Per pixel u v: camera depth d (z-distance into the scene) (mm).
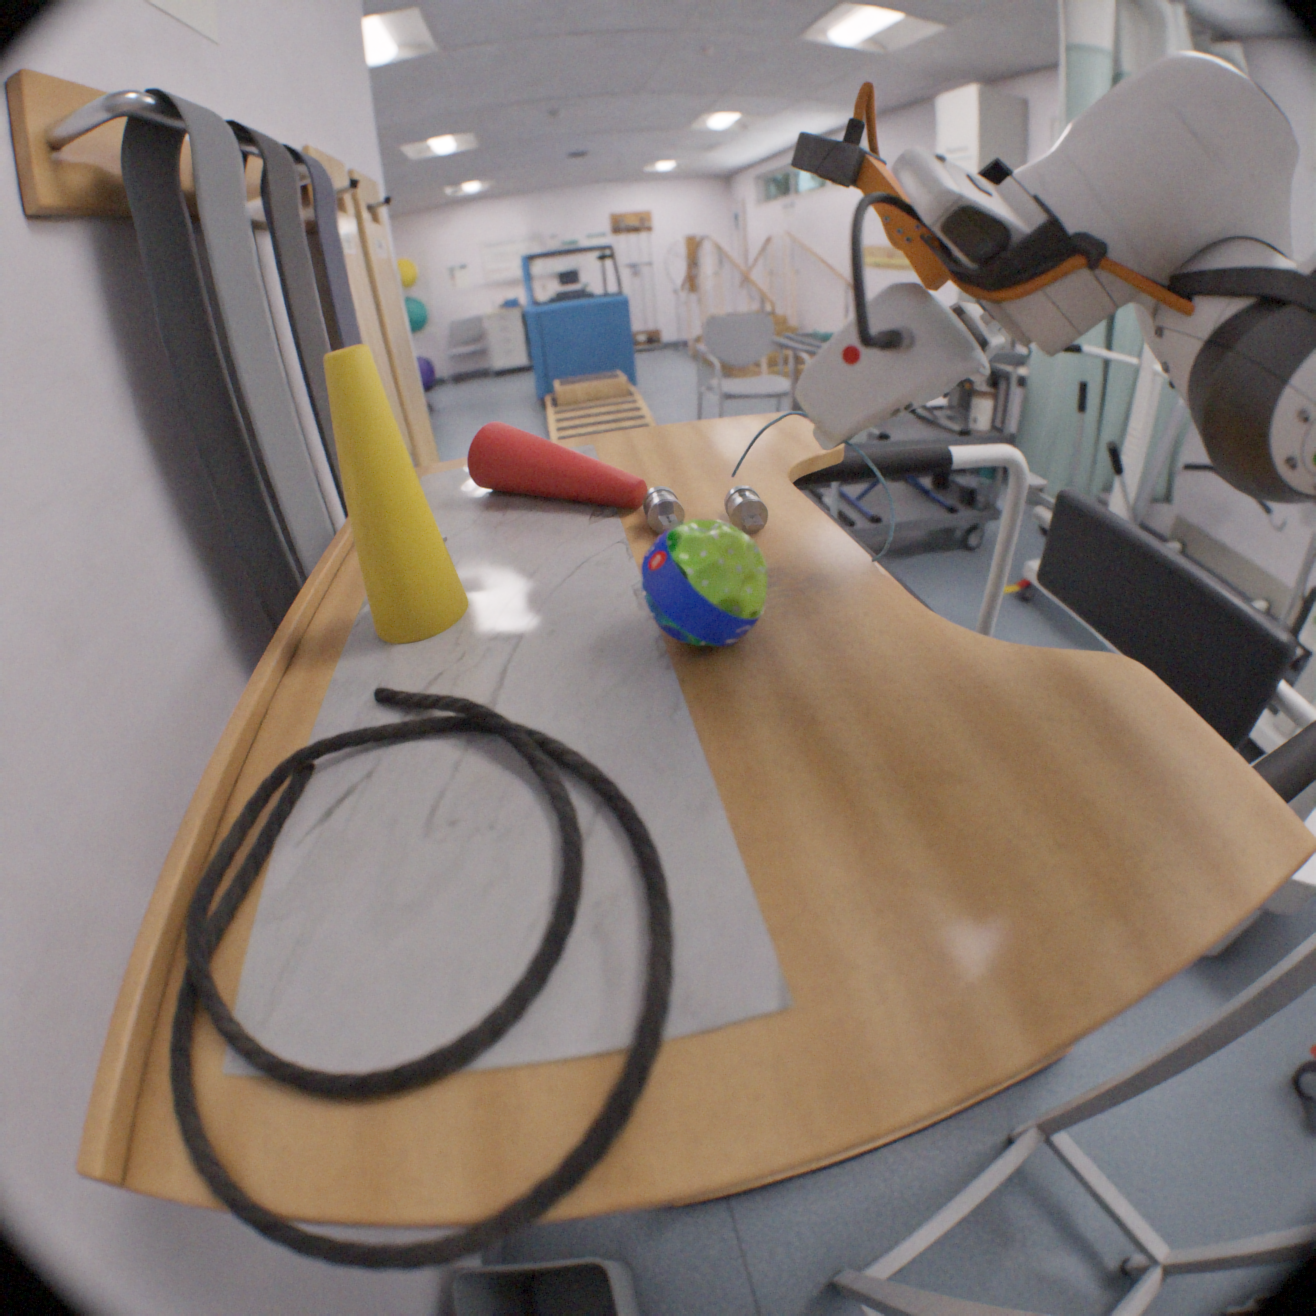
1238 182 127
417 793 250
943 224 198
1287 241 142
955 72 2249
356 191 844
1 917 178
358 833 231
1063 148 174
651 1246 666
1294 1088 569
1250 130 108
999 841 205
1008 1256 552
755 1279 607
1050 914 175
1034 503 2026
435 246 6493
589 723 281
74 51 175
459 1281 450
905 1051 148
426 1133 134
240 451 473
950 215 194
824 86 2813
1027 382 1871
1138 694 259
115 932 268
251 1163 116
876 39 2053
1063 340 229
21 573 240
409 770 262
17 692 229
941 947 174
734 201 6749
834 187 4361
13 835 204
